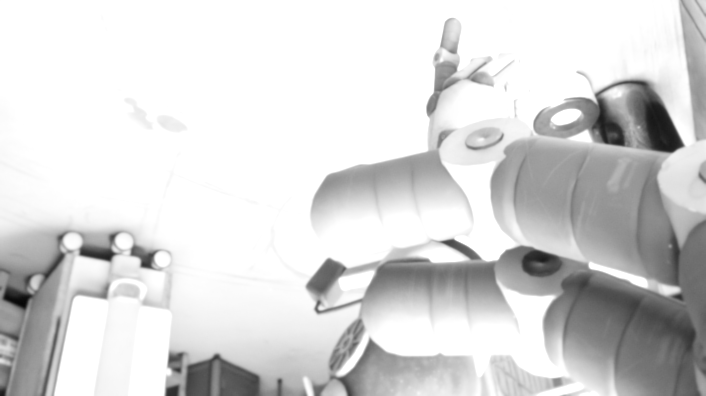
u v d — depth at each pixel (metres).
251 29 1.795
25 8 1.633
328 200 0.102
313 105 2.062
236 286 2.874
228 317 3.094
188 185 2.276
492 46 0.630
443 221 0.097
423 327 0.097
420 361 0.308
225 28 1.778
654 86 0.714
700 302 0.063
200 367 3.417
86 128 1.989
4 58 1.741
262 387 3.866
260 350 3.444
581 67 0.672
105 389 2.021
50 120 1.941
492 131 0.101
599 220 0.080
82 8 1.660
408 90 2.075
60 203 2.249
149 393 2.110
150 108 1.965
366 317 0.102
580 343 0.087
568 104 0.648
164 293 2.450
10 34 1.686
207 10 1.724
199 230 2.498
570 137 0.691
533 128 0.671
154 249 2.553
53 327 2.136
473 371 0.324
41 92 1.852
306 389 4.000
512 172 0.091
